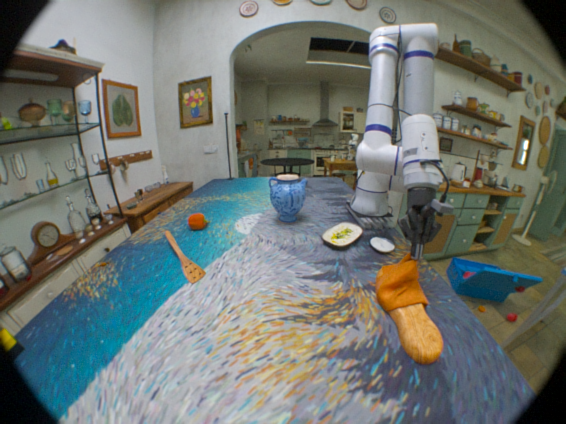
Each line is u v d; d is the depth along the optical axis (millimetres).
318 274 507
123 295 371
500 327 704
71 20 392
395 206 1852
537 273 975
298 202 753
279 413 181
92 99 791
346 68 3542
